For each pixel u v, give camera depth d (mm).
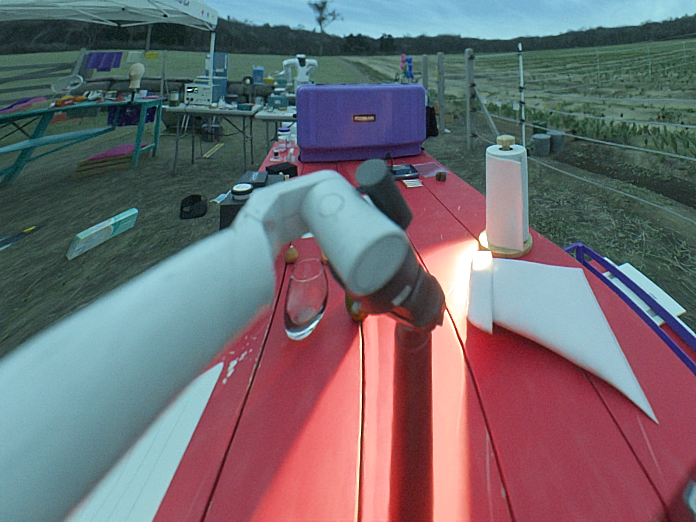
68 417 129
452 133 5097
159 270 160
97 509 362
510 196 681
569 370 403
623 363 412
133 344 139
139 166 2643
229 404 393
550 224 1833
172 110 2525
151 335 141
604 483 339
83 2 3428
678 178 2106
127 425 135
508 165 698
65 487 128
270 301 171
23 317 1349
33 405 128
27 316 1347
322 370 405
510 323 429
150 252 1519
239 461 357
